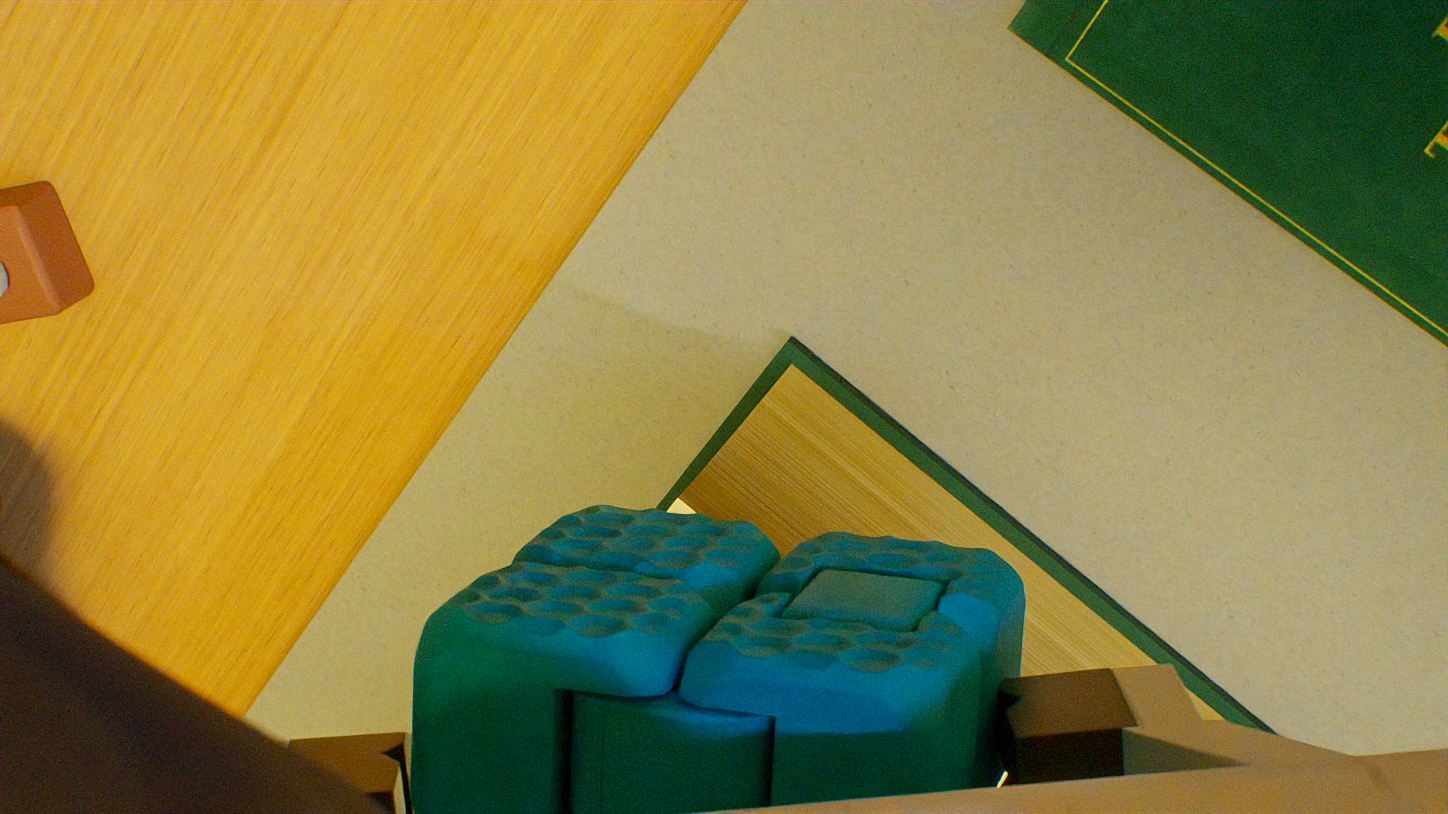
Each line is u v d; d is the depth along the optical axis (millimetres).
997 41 471
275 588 593
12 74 557
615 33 501
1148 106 465
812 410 510
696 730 222
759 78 491
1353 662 500
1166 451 495
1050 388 498
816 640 225
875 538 256
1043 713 237
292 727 606
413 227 537
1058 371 495
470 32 513
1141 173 472
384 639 584
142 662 90
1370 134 451
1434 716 499
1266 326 476
